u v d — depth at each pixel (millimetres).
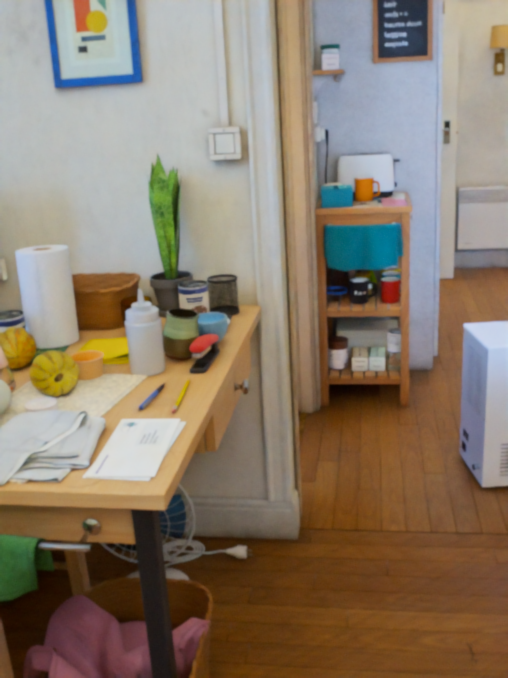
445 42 4814
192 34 1905
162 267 2112
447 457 2765
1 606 2064
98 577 2174
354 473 2690
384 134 3321
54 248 1808
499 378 2397
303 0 2730
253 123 1940
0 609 2052
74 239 2124
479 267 5585
